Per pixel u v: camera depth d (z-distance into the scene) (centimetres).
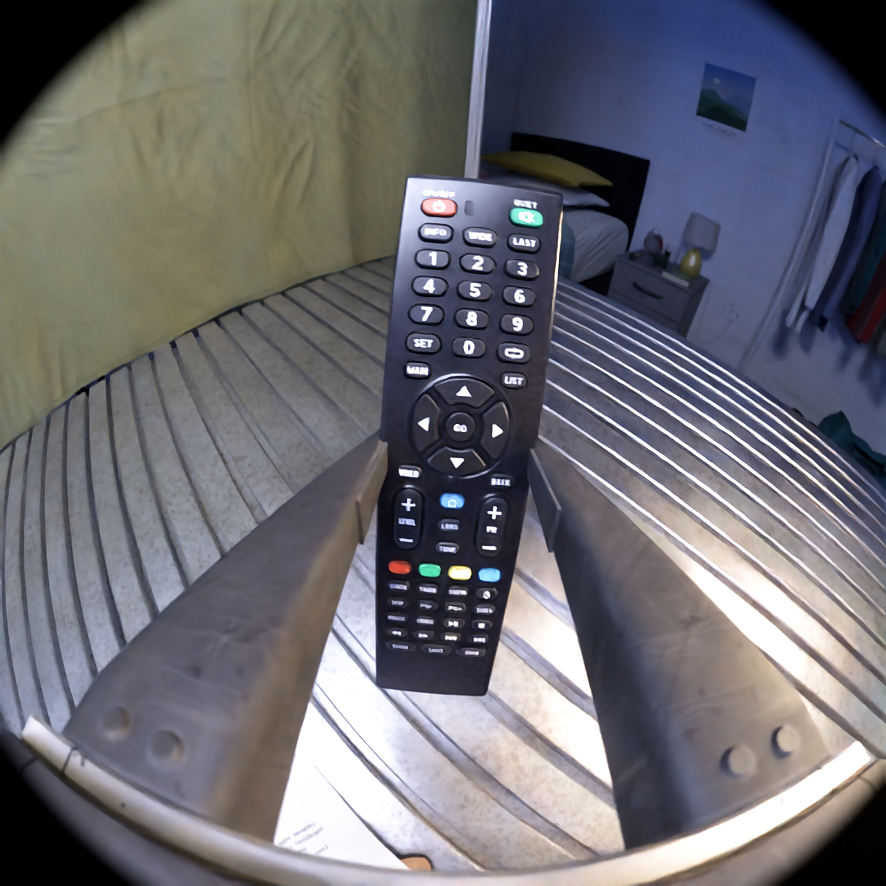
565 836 13.5
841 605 21.7
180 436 31.6
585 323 50.4
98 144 20.1
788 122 78.6
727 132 104.5
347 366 39.8
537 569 25.2
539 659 21.2
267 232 45.8
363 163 49.2
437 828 14.1
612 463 32.4
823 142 71.3
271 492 28.1
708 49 80.1
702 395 41.1
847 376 117.2
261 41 24.9
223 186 37.0
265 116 33.7
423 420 11.9
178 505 26.3
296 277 54.6
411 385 11.8
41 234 21.2
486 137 176.1
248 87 28.9
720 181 123.1
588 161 160.0
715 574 25.5
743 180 114.1
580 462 32.2
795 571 24.4
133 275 34.2
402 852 12.2
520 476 12.4
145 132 24.1
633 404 38.4
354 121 42.8
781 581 23.9
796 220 104.7
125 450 29.6
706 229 130.3
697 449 34.4
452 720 18.1
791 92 66.9
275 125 35.8
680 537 27.2
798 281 107.6
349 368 39.6
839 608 21.1
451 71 45.3
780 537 27.0
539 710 18.6
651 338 49.8
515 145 183.3
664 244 165.2
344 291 54.8
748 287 142.1
